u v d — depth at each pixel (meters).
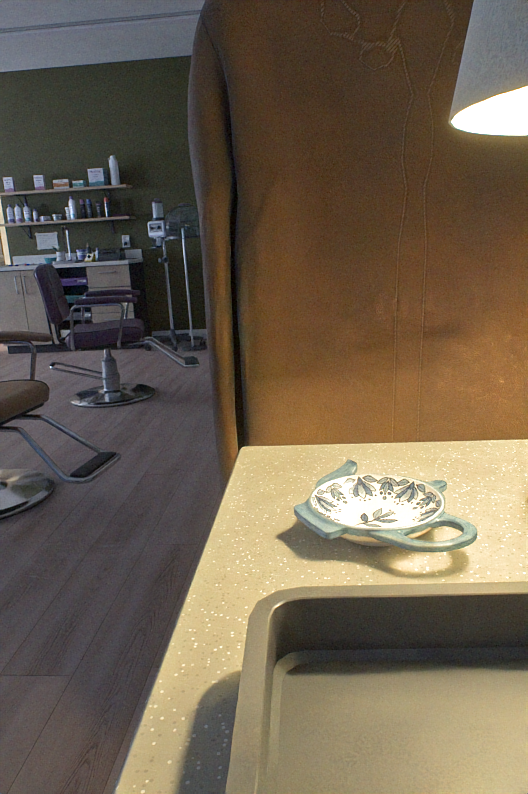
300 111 0.653
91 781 1.284
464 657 0.246
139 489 2.769
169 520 2.448
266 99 0.640
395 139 0.646
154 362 5.586
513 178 0.630
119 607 1.888
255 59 0.632
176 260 6.519
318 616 0.247
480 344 0.671
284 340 0.701
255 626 0.229
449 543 0.307
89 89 6.165
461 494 0.400
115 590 1.981
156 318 6.694
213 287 0.673
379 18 0.613
